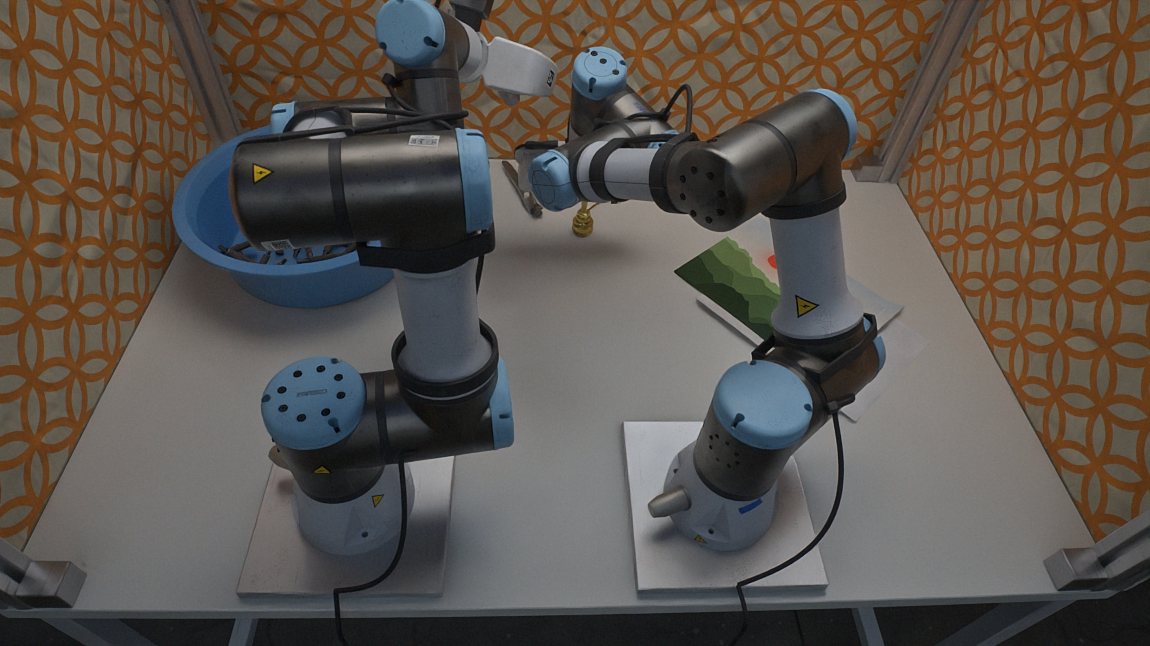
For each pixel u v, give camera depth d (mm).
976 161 998
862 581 727
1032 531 777
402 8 607
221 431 801
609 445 822
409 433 597
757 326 964
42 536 702
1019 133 907
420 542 711
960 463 834
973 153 1005
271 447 791
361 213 451
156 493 744
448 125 592
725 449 626
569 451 813
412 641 1378
